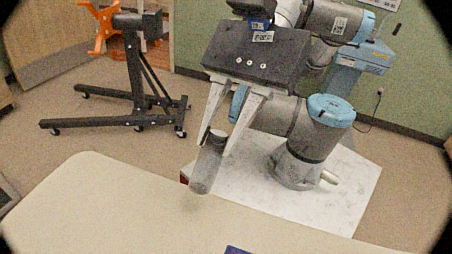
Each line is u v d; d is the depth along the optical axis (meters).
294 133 0.381
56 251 0.270
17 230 0.278
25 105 1.696
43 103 1.746
